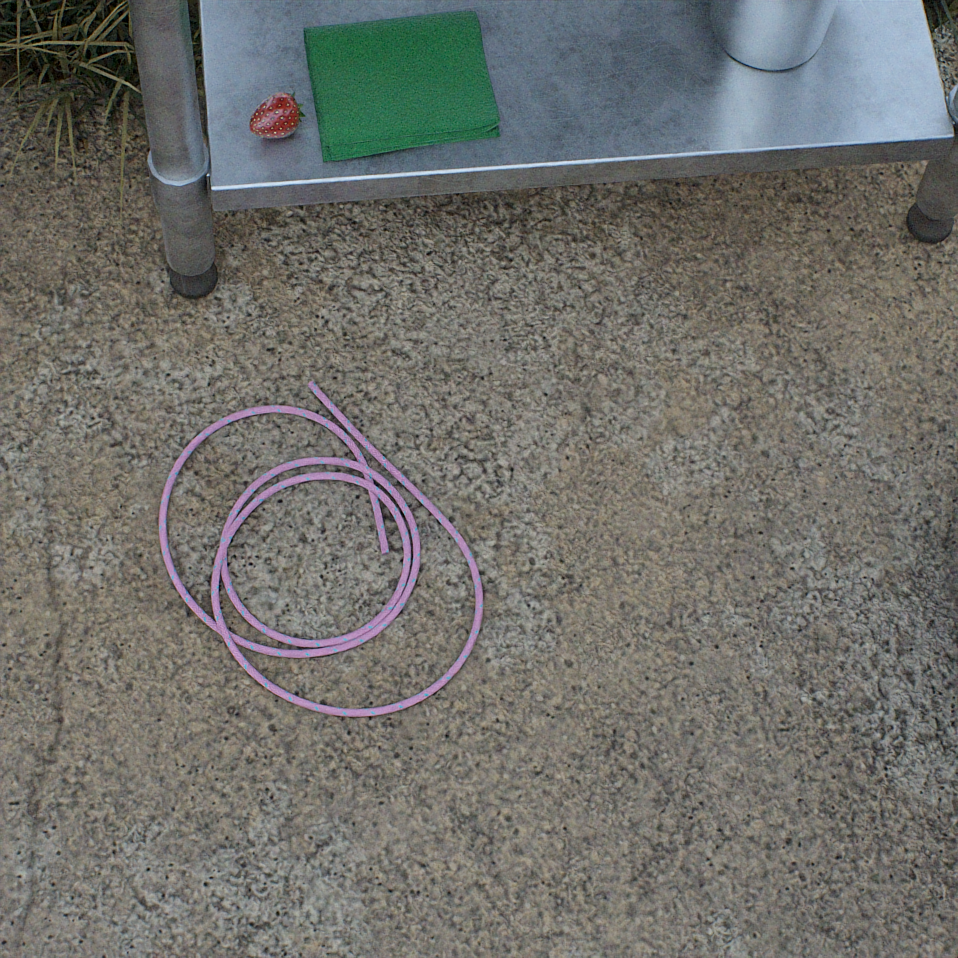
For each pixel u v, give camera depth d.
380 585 1.630
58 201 1.754
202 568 1.628
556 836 1.556
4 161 1.767
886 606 1.642
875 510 1.675
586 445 1.686
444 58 1.625
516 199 1.775
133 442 1.668
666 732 1.593
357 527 1.648
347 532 1.646
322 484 1.661
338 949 1.515
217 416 1.681
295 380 1.697
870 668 1.621
